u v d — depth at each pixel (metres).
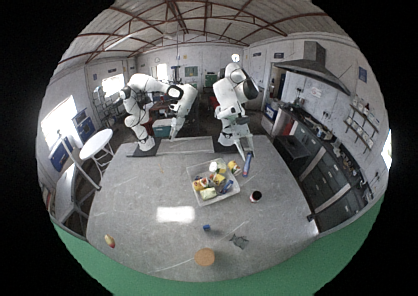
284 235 0.457
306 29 0.618
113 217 0.473
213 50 4.402
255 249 0.423
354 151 0.683
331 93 1.005
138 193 0.677
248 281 0.213
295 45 1.324
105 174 0.750
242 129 0.447
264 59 2.931
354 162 0.664
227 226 0.554
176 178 0.816
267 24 1.306
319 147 1.157
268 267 0.306
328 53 0.590
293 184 0.756
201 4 0.940
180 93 0.541
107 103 2.848
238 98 0.469
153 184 0.756
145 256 0.338
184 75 5.273
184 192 0.729
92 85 1.708
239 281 0.234
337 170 0.788
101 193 0.587
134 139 2.458
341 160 0.795
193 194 0.721
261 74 3.455
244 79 0.433
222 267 0.349
